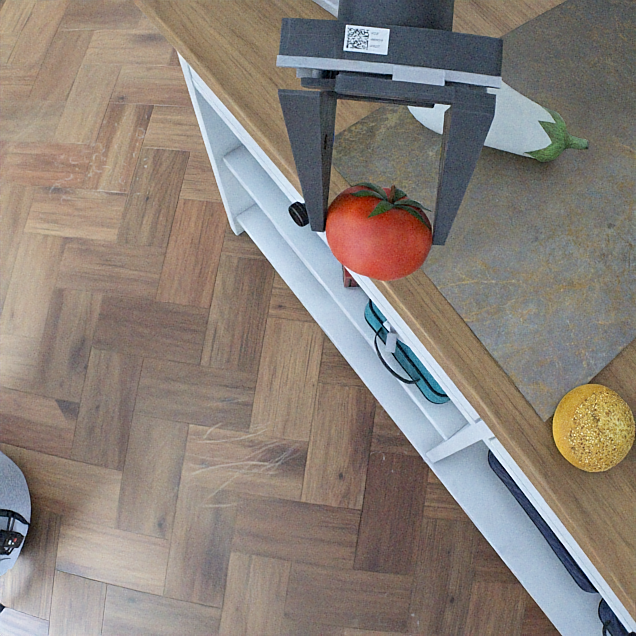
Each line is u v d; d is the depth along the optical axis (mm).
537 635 1170
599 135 630
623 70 655
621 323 576
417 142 627
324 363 1329
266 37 668
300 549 1231
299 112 306
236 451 1283
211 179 1441
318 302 1273
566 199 610
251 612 1197
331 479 1267
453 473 1183
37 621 1184
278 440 1288
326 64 293
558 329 576
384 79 286
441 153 357
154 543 1234
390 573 1216
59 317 1360
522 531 1151
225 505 1255
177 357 1335
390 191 364
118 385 1320
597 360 567
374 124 633
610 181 616
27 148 1477
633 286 586
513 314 580
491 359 572
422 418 1212
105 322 1356
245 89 649
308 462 1276
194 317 1357
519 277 589
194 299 1367
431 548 1227
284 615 1195
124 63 1536
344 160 622
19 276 1387
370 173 618
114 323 1355
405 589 1206
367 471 1271
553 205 609
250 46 665
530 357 569
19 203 1436
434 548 1227
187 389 1317
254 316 1356
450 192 334
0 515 1061
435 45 284
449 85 299
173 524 1245
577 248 597
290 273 1290
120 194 1435
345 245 357
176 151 1462
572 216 605
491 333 576
